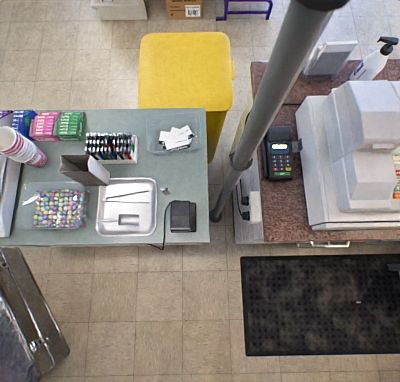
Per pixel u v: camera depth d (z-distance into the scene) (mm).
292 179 879
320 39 2197
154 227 893
